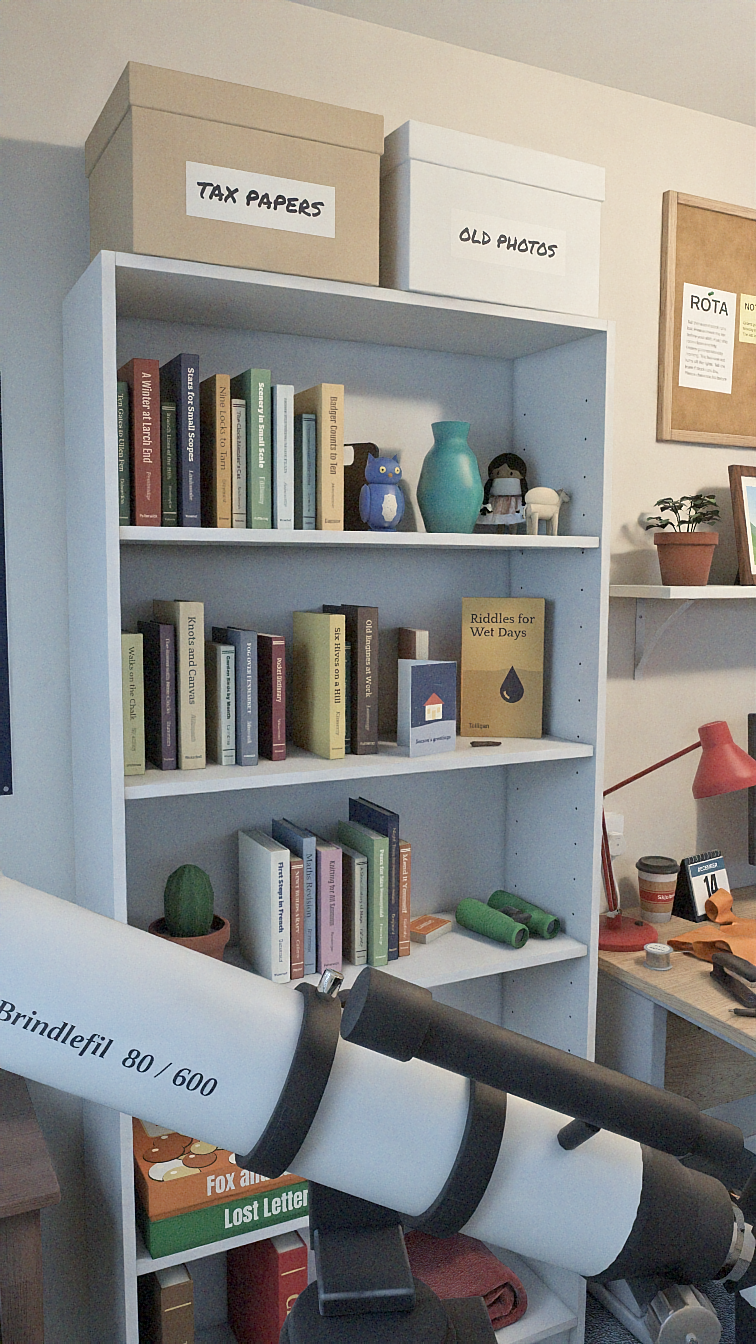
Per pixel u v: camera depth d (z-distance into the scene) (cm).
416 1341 56.8
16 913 52.2
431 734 166.7
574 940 182.4
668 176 208.8
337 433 159.0
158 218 134.5
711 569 223.8
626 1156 56.7
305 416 158.5
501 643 182.8
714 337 216.4
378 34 178.2
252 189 139.7
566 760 183.6
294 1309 59.3
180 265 137.0
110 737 138.9
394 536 155.7
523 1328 183.9
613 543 211.3
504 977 204.6
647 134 205.5
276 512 154.5
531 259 160.5
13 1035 50.4
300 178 142.6
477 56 187.1
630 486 211.8
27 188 155.5
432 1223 54.1
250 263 140.6
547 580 186.5
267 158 140.2
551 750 172.5
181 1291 152.1
